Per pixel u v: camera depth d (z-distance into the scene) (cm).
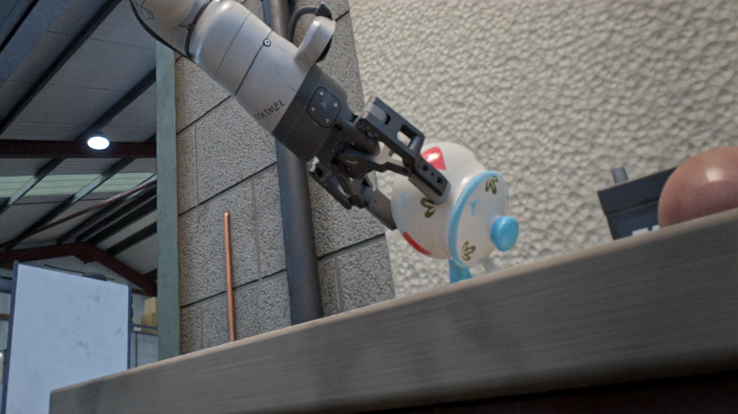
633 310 17.8
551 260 20.0
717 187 24.9
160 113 177.7
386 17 122.6
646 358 17.3
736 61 75.3
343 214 120.2
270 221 136.8
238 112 155.2
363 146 53.7
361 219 116.3
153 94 795.3
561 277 19.5
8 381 461.2
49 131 814.1
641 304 17.6
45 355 488.1
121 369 532.5
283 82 54.1
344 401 25.2
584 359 18.5
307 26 140.9
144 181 1194.7
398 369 23.5
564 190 88.2
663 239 17.6
